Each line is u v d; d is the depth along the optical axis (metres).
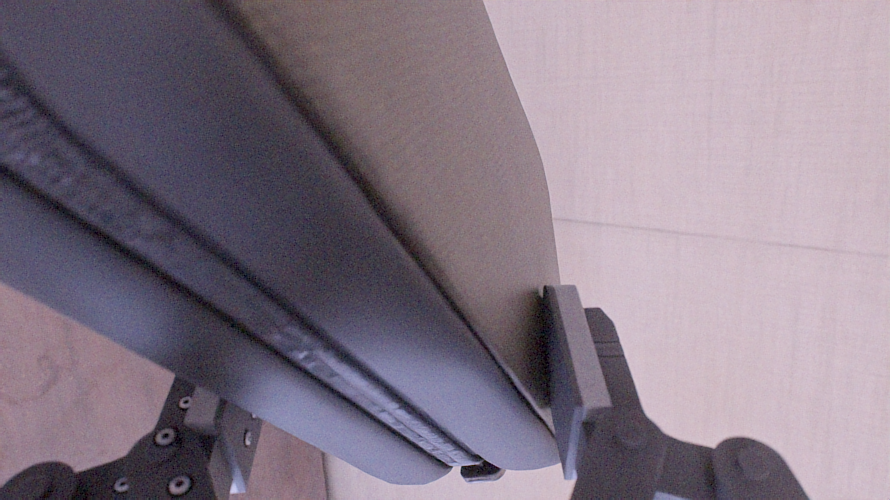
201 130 0.059
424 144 0.090
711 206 0.300
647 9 0.297
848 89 0.256
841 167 0.263
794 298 0.287
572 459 0.128
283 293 0.089
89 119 0.059
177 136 0.060
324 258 0.078
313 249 0.076
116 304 0.087
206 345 0.099
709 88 0.288
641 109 0.310
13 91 0.060
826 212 0.271
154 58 0.053
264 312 0.096
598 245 0.343
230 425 0.123
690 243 0.311
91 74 0.055
